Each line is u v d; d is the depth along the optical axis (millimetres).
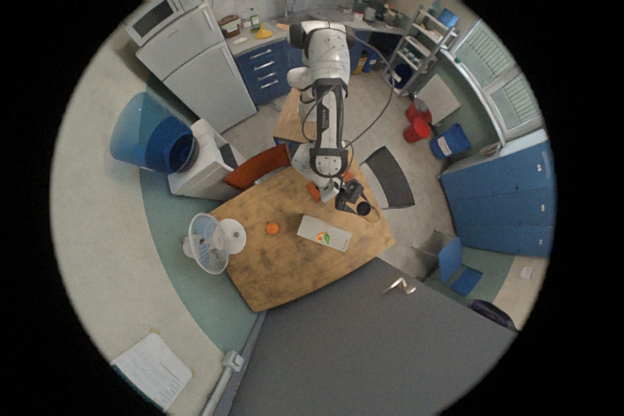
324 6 778
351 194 480
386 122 1662
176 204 684
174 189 637
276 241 835
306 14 822
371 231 837
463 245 1347
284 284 816
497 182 647
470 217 1150
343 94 305
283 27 867
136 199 403
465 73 585
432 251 1538
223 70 858
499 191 640
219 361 338
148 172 521
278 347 535
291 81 589
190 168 644
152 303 274
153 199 515
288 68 1213
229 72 911
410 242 1552
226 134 1653
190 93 867
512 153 365
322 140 352
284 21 865
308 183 858
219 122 1431
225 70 869
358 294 703
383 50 1386
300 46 305
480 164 819
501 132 538
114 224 252
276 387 272
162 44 309
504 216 602
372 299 601
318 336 528
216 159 660
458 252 1078
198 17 294
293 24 249
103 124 196
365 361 289
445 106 1154
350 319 549
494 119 547
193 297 486
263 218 845
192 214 800
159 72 489
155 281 344
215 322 501
